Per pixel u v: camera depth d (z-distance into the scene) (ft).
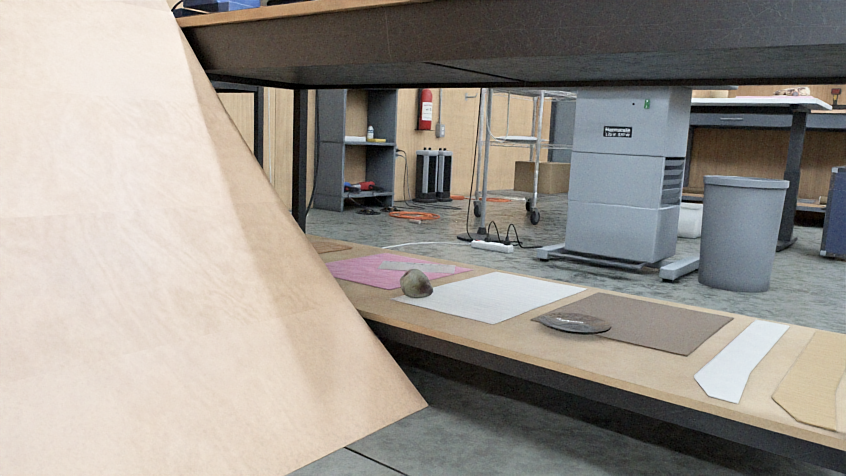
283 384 3.946
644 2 3.418
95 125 4.542
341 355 4.396
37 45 4.674
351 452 3.790
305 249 4.986
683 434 4.237
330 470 3.577
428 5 4.264
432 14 4.251
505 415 4.400
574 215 9.932
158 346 3.668
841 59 3.850
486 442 3.995
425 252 10.459
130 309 3.729
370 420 4.107
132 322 3.678
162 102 5.131
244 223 4.791
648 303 5.492
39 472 2.856
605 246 9.675
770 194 8.365
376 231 12.475
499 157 22.303
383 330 4.778
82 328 3.478
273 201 5.167
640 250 9.358
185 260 4.219
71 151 4.266
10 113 4.166
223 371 3.780
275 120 14.569
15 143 4.040
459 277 6.207
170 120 5.050
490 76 5.886
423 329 4.544
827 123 16.110
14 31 4.618
